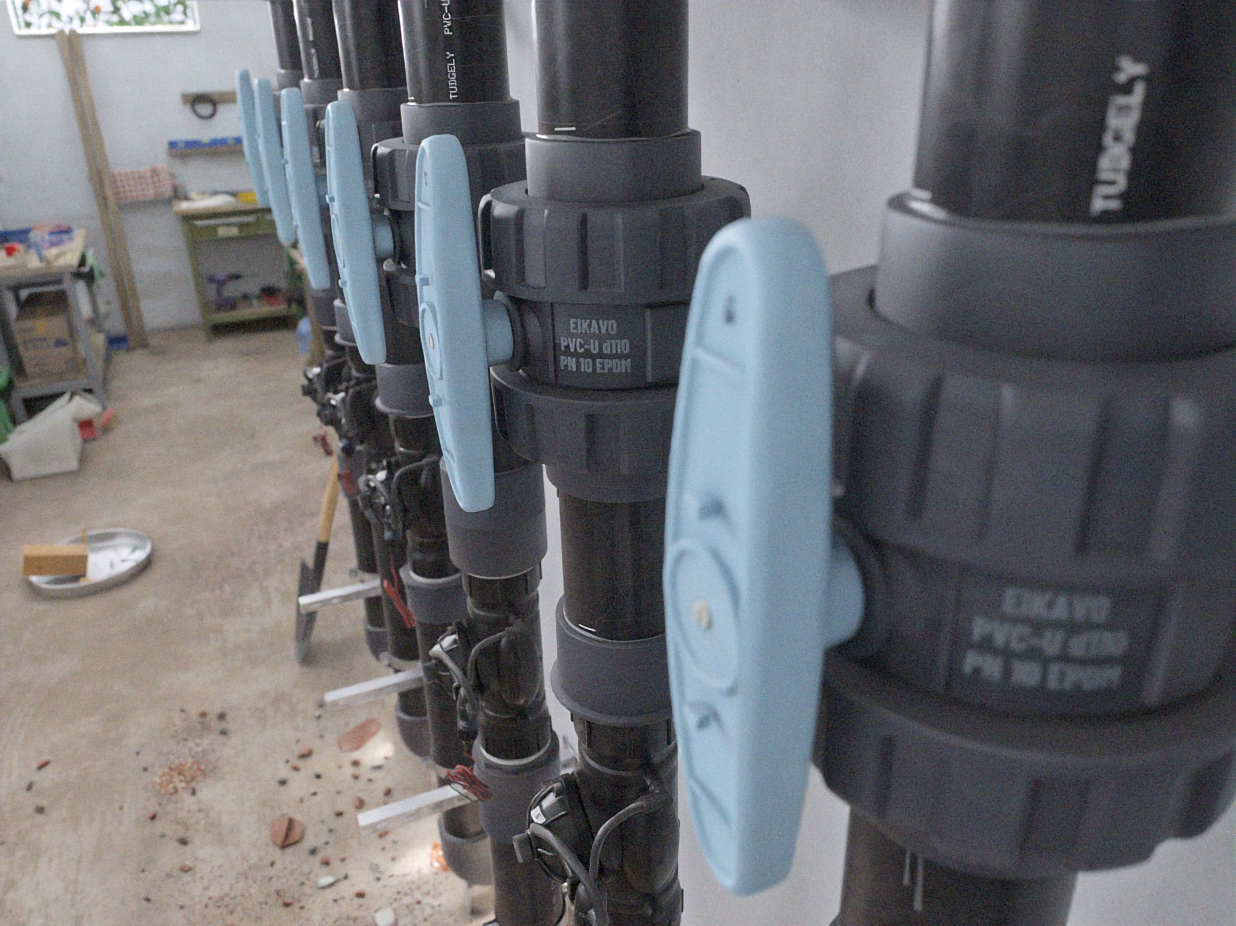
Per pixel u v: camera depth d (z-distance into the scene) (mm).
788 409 300
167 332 6435
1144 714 352
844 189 781
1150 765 331
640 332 676
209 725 2740
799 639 332
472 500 738
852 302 381
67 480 4301
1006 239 308
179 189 6081
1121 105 288
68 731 2733
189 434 4763
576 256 636
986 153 314
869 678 374
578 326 676
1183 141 292
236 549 3679
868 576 351
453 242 651
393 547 1540
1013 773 359
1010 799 342
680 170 666
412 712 2254
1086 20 283
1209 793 358
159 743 2676
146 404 5172
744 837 372
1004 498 299
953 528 317
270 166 1707
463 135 995
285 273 6500
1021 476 295
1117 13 279
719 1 897
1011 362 311
